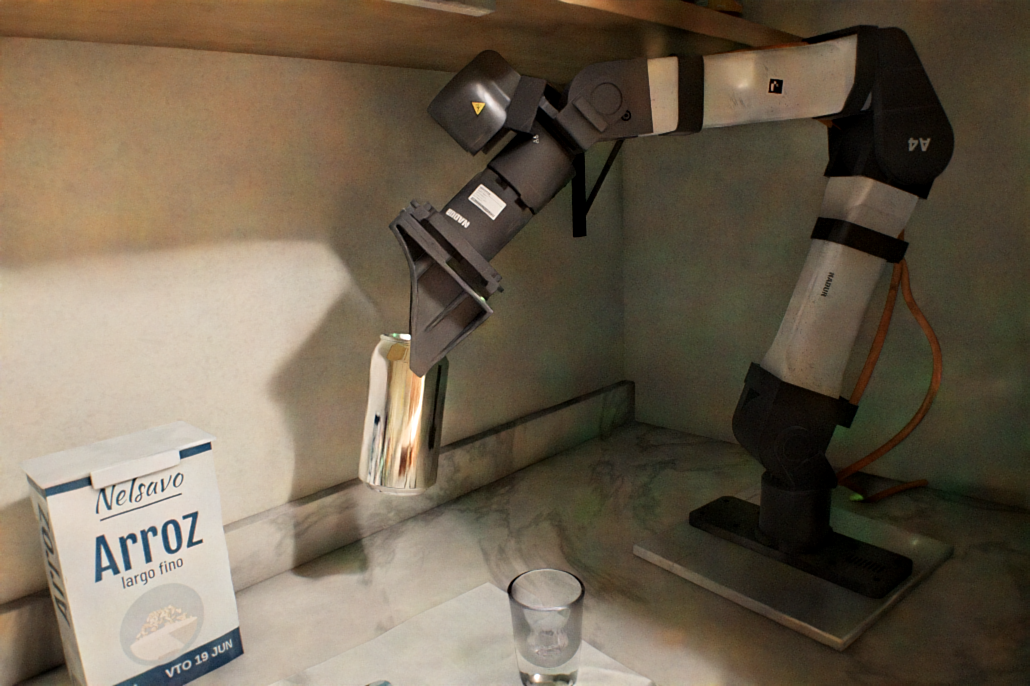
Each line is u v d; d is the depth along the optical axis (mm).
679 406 1032
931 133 557
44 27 477
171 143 588
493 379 892
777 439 612
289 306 684
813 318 606
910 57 544
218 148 617
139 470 485
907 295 593
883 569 605
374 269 748
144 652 504
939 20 720
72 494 459
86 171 545
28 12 436
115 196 562
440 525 775
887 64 545
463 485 847
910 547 657
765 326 919
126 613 492
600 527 754
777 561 648
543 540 732
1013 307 721
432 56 685
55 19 459
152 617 505
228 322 642
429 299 557
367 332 751
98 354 567
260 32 543
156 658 511
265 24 518
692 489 836
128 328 581
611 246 1032
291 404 697
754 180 894
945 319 769
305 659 555
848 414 606
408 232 528
